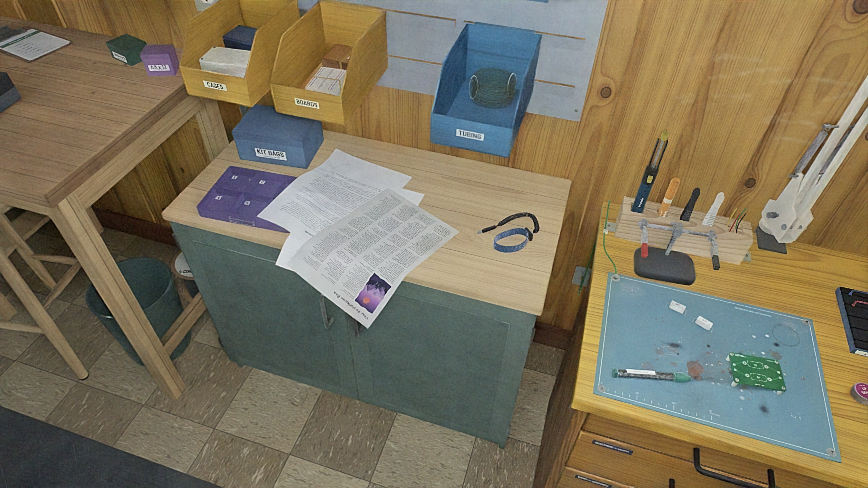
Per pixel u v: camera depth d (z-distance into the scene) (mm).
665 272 941
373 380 1412
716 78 1048
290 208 1173
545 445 1261
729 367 826
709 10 971
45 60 1341
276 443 1501
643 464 889
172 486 1414
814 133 1057
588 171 1271
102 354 1691
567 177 1300
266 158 1315
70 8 1424
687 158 1175
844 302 899
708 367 825
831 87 994
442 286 1069
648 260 956
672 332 869
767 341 859
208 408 1570
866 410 781
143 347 1403
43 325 1483
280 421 1545
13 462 1452
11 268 1377
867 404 788
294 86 1141
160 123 1291
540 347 1727
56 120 1161
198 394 1600
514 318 1073
